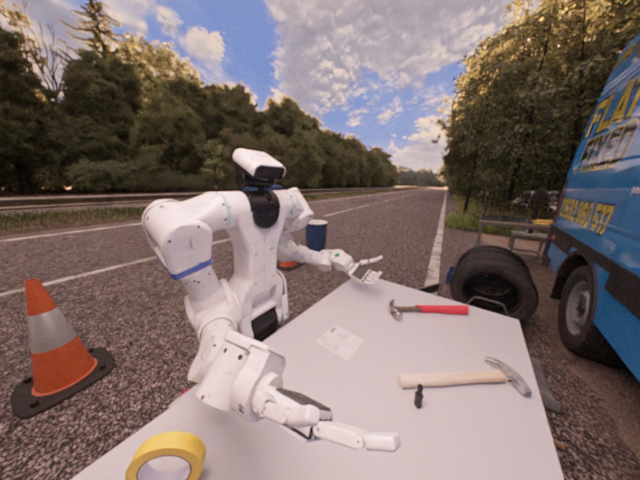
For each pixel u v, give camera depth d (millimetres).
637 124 1297
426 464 386
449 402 496
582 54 5337
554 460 391
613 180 1367
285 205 673
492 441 420
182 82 24126
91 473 373
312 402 266
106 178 15102
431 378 532
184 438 340
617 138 1478
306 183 38373
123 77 20266
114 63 19573
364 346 669
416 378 532
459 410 478
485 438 425
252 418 277
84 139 17198
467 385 538
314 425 157
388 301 929
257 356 306
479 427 445
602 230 1381
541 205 6720
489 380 535
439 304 906
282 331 738
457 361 612
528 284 1635
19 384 1314
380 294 989
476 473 374
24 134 13926
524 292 1660
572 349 1523
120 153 19092
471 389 528
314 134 42443
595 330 1343
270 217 620
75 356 1341
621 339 1028
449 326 764
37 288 1214
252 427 445
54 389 1269
